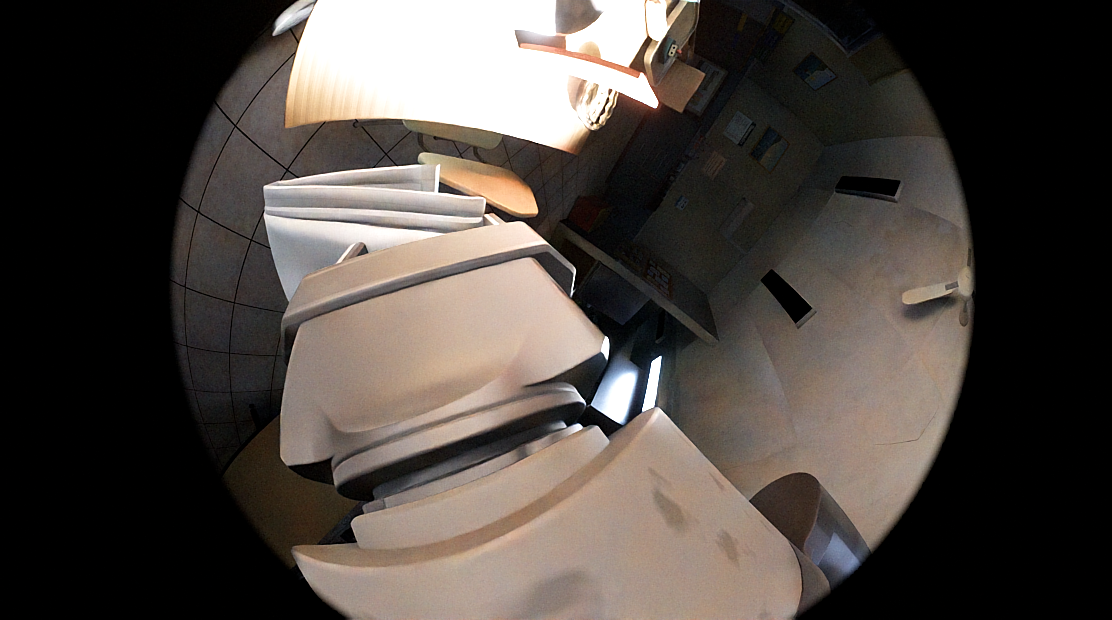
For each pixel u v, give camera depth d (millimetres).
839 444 416
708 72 1783
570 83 327
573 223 3168
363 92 92
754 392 1528
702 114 2184
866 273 741
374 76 88
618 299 3126
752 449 1098
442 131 418
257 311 242
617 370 3778
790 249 2056
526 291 52
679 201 3483
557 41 215
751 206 2746
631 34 290
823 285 1280
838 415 560
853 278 896
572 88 344
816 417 738
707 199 3233
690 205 3426
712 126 2590
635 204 3884
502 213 1677
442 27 95
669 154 2798
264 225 212
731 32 898
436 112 185
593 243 2940
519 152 1315
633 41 320
